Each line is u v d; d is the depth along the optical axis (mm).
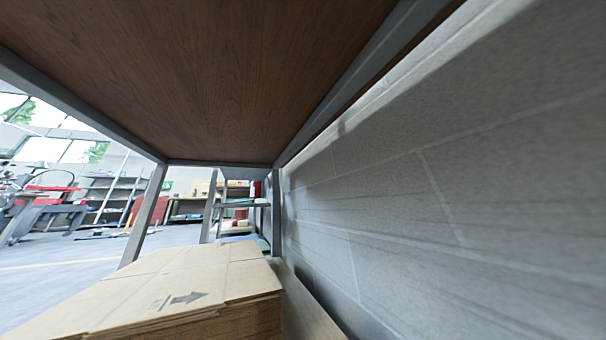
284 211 991
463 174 205
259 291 268
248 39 240
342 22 222
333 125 526
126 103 374
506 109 176
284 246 921
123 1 192
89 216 3782
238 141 608
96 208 3611
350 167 422
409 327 248
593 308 124
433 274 225
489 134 186
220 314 234
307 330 297
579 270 131
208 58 268
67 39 232
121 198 3926
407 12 188
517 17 175
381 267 305
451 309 204
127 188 3935
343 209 433
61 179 3923
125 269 389
